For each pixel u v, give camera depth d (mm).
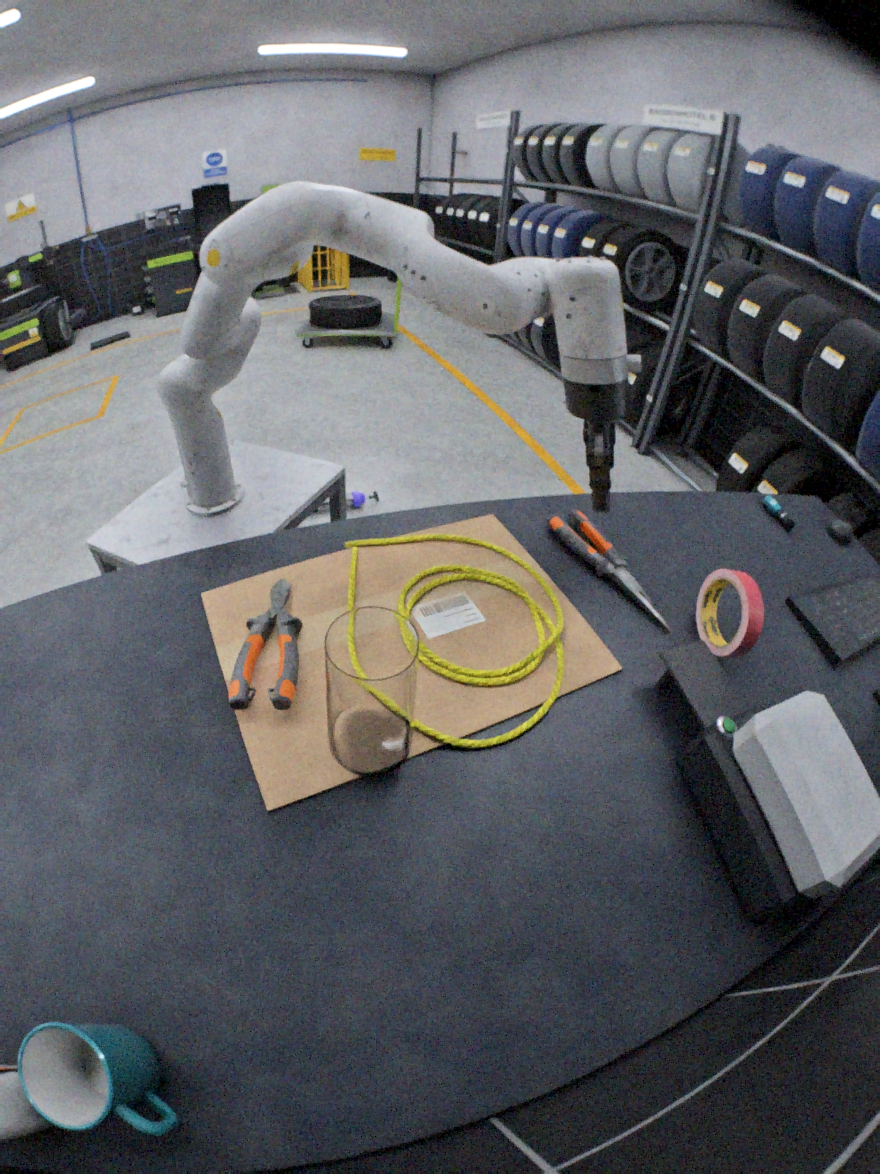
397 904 400
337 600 578
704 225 1327
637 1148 163
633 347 2308
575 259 332
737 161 973
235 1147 279
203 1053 324
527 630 558
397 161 3968
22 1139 250
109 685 516
